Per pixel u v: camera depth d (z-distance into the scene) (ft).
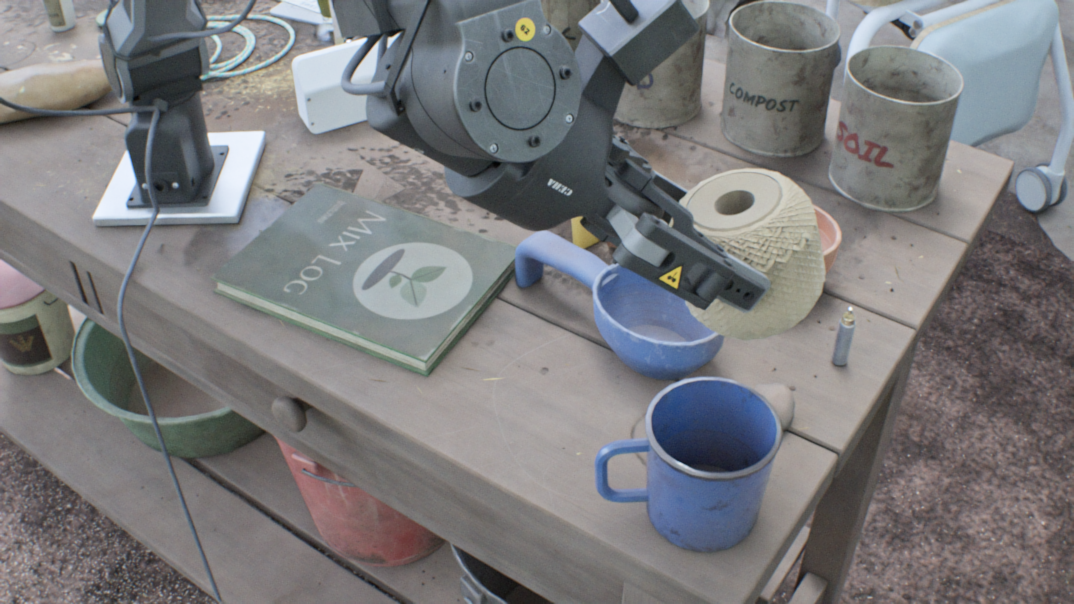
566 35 3.625
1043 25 6.115
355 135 3.511
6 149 3.509
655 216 1.642
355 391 2.637
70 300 3.762
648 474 2.246
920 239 3.062
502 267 2.904
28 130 3.597
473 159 1.626
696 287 1.720
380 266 2.914
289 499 4.883
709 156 3.390
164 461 5.054
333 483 4.026
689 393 2.297
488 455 2.479
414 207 3.201
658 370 2.576
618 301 2.761
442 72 1.384
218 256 3.045
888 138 3.014
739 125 3.384
